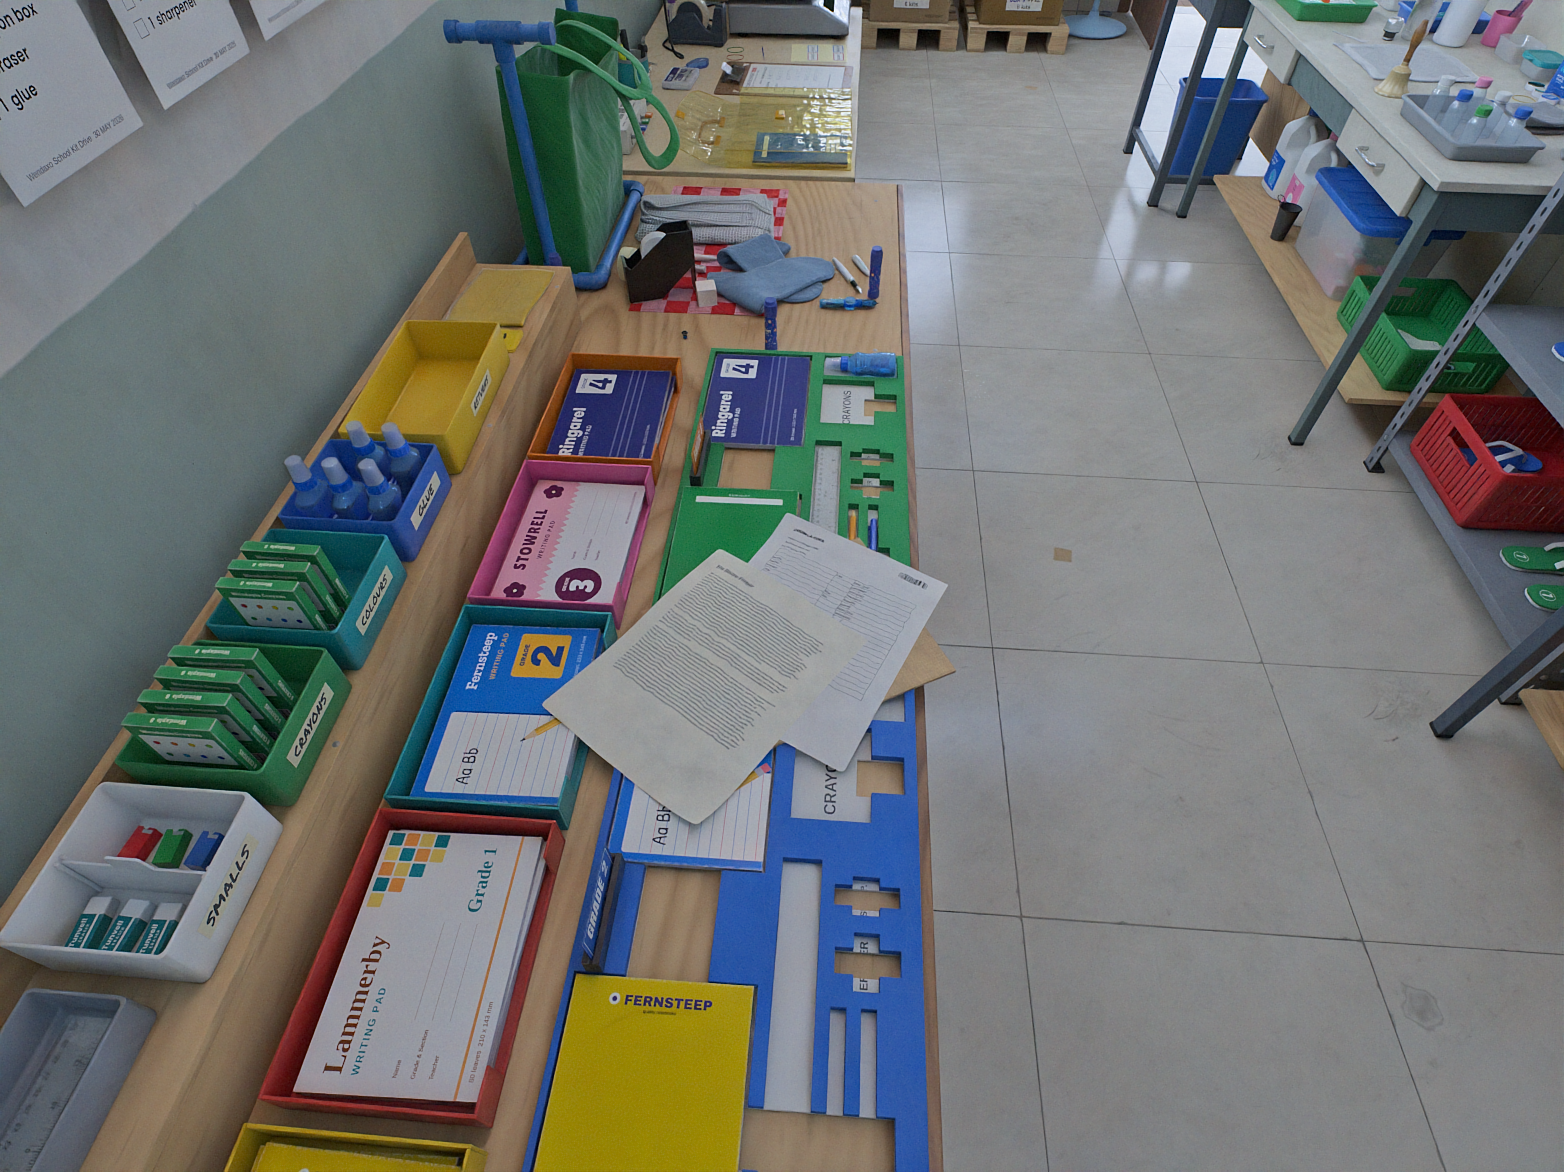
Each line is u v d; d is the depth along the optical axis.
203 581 0.819
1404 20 2.447
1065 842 1.573
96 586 0.698
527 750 0.817
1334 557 2.050
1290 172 2.889
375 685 0.786
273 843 0.671
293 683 0.775
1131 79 4.191
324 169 0.972
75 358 0.667
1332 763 1.681
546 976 0.705
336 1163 0.593
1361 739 1.717
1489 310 1.886
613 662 0.888
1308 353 2.621
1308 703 1.774
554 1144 0.609
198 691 0.673
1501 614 1.786
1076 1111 1.288
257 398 0.882
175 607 0.785
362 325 1.069
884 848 0.758
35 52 0.588
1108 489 2.210
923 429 2.373
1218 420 2.401
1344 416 2.414
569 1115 0.621
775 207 1.623
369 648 0.799
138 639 0.745
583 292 1.420
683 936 0.720
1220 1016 1.376
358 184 1.041
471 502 0.975
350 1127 0.633
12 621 0.627
